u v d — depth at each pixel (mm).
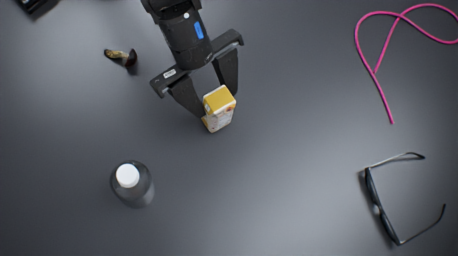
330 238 728
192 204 754
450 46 866
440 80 837
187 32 633
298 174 772
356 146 789
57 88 835
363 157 781
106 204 754
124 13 895
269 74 844
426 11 898
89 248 726
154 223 742
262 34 876
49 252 722
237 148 791
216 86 835
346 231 732
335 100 823
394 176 766
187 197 759
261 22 886
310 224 738
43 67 852
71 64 854
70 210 750
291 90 831
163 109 819
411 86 833
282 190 761
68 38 875
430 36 870
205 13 894
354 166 775
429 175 765
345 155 783
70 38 875
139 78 842
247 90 832
